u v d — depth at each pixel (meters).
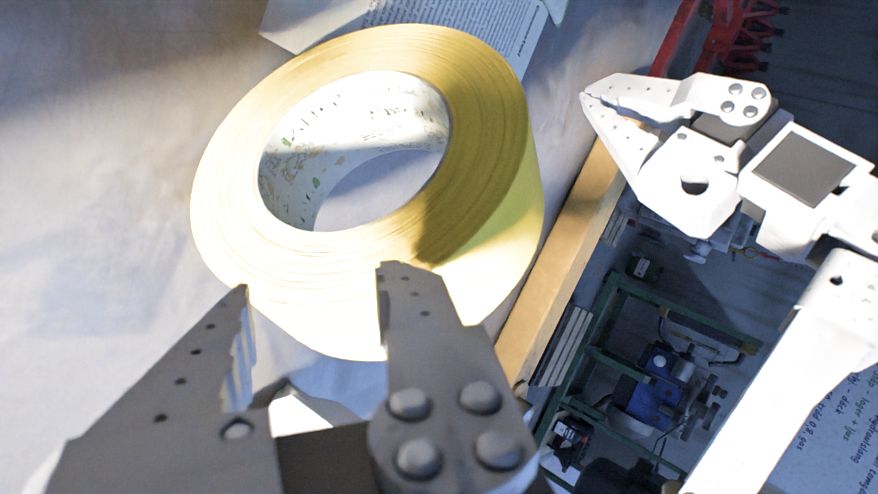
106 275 0.221
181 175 0.231
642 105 0.292
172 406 0.091
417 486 0.064
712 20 3.125
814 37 4.178
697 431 4.049
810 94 4.120
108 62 0.192
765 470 0.203
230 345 0.109
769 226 0.254
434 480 0.065
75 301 0.215
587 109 0.304
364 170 0.323
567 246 0.590
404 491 0.065
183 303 0.256
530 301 0.592
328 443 0.080
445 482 0.065
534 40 0.424
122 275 0.227
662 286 4.340
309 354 0.348
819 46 4.151
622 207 2.756
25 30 0.170
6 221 0.186
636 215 2.758
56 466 0.071
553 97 0.490
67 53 0.181
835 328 0.213
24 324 0.203
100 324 0.227
